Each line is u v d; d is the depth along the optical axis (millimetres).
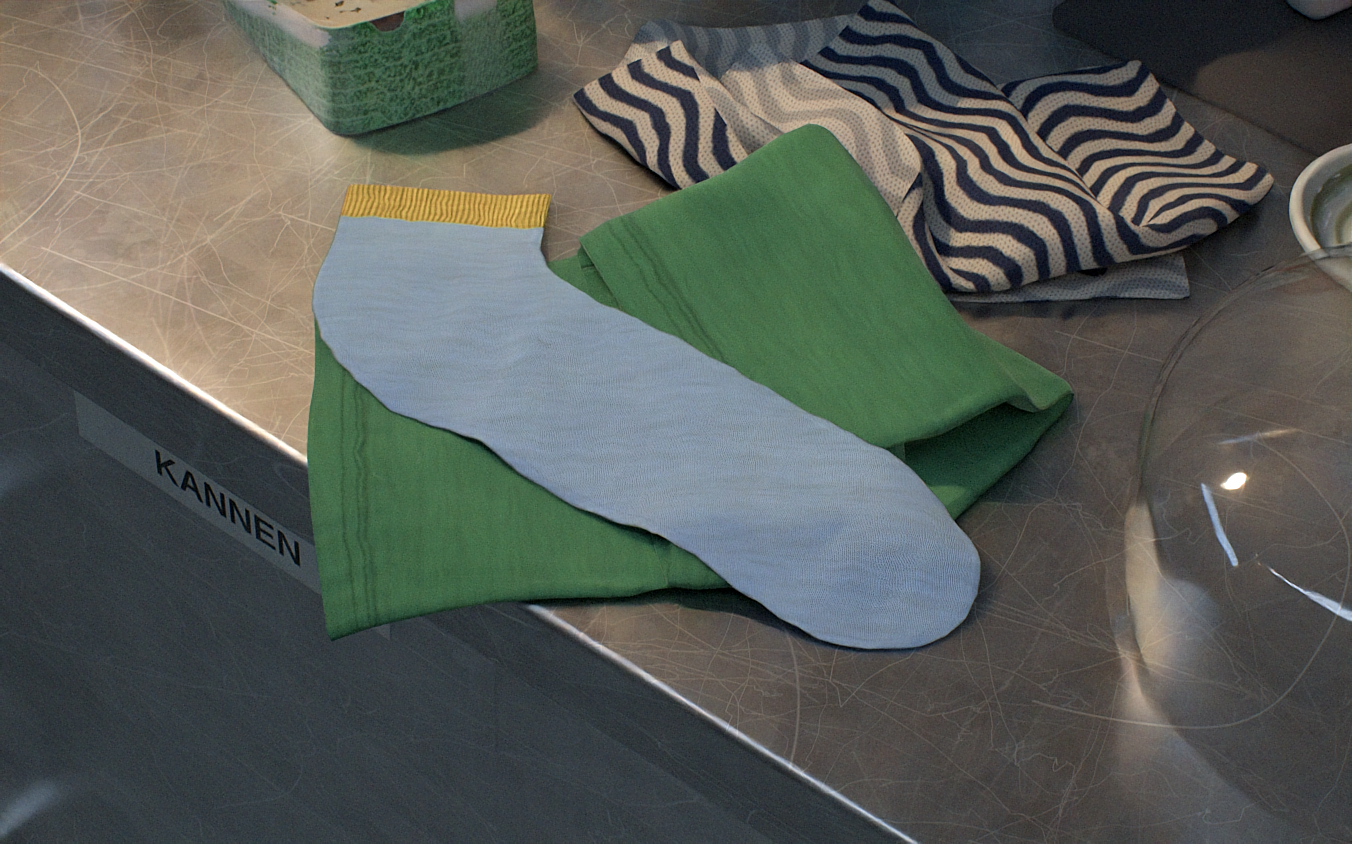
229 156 1214
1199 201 1185
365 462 1088
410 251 1165
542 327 1124
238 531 1243
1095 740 1014
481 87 1242
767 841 1073
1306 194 1184
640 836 1124
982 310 1162
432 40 1215
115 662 1376
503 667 1079
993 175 1176
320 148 1219
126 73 1250
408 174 1209
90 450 1289
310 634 1250
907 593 1047
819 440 1084
